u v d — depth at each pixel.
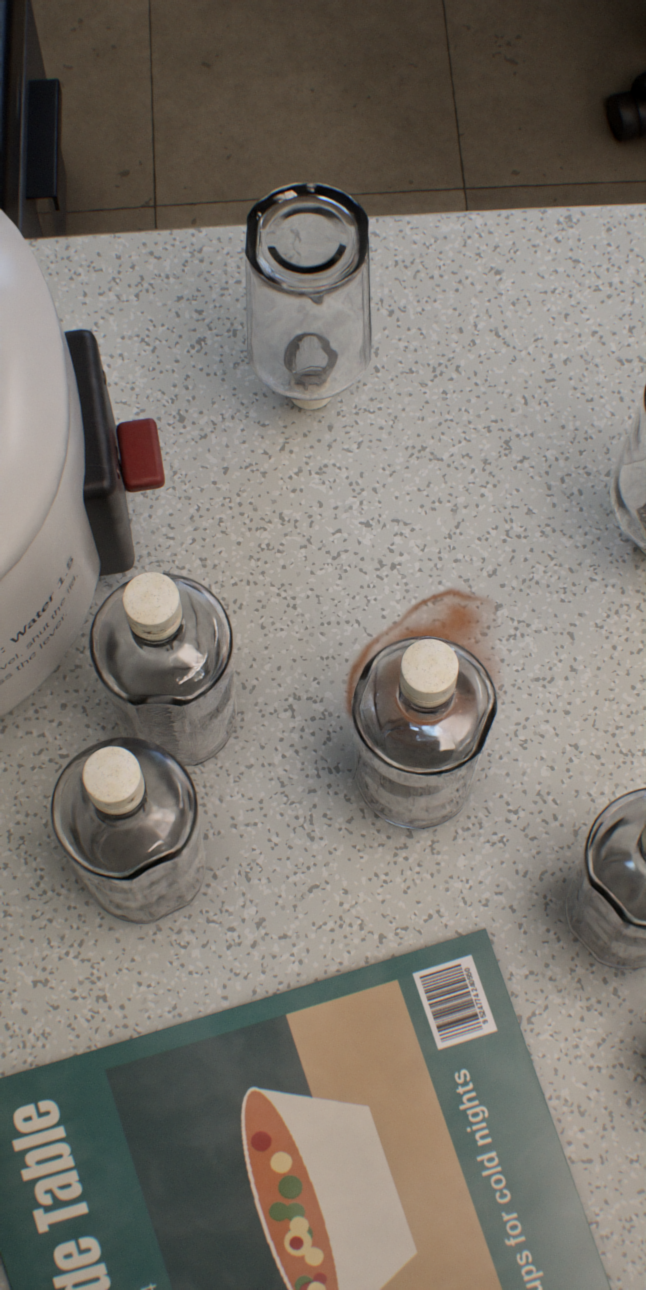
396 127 2.068
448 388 1.145
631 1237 0.990
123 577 1.106
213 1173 0.995
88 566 1.026
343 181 2.046
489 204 2.037
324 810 1.063
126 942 1.040
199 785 1.068
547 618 1.099
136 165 2.052
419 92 2.083
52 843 1.057
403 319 1.160
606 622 1.099
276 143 2.061
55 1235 0.984
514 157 2.056
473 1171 0.996
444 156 2.056
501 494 1.123
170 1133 1.002
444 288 1.167
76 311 1.161
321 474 1.127
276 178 2.047
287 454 1.131
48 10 2.119
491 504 1.121
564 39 2.107
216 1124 1.003
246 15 2.116
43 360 0.925
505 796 1.066
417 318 1.160
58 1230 0.985
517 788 1.068
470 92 2.083
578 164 2.054
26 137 1.704
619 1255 0.987
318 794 1.066
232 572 1.107
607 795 1.066
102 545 1.039
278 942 1.040
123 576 1.107
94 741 1.075
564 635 1.096
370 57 2.098
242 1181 0.994
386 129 2.067
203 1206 0.990
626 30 2.112
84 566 1.016
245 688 1.085
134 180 2.046
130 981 1.033
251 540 1.114
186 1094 1.008
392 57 2.098
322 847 1.057
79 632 1.096
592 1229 0.991
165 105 2.077
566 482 1.126
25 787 1.067
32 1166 0.996
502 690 1.086
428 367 1.149
